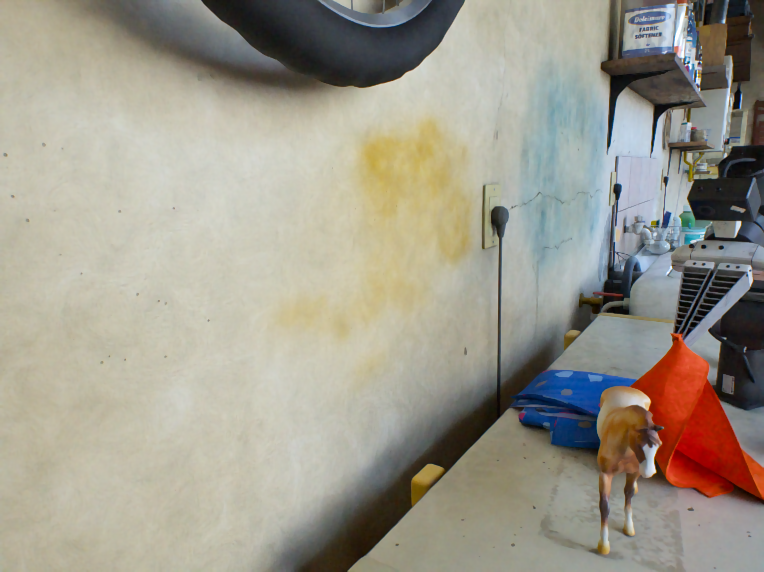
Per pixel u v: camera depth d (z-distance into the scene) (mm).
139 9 401
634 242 2390
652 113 2532
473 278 969
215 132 469
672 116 3188
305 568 638
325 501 658
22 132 345
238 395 522
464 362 972
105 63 384
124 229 408
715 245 686
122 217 406
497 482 631
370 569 496
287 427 586
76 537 401
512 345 1183
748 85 6091
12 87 338
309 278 593
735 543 518
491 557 509
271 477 573
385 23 500
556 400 780
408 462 829
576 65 1388
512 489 617
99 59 381
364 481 728
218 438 506
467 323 966
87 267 388
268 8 349
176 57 431
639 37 1584
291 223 560
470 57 871
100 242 394
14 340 353
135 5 399
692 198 656
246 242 511
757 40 5970
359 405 700
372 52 463
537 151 1196
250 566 559
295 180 559
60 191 367
